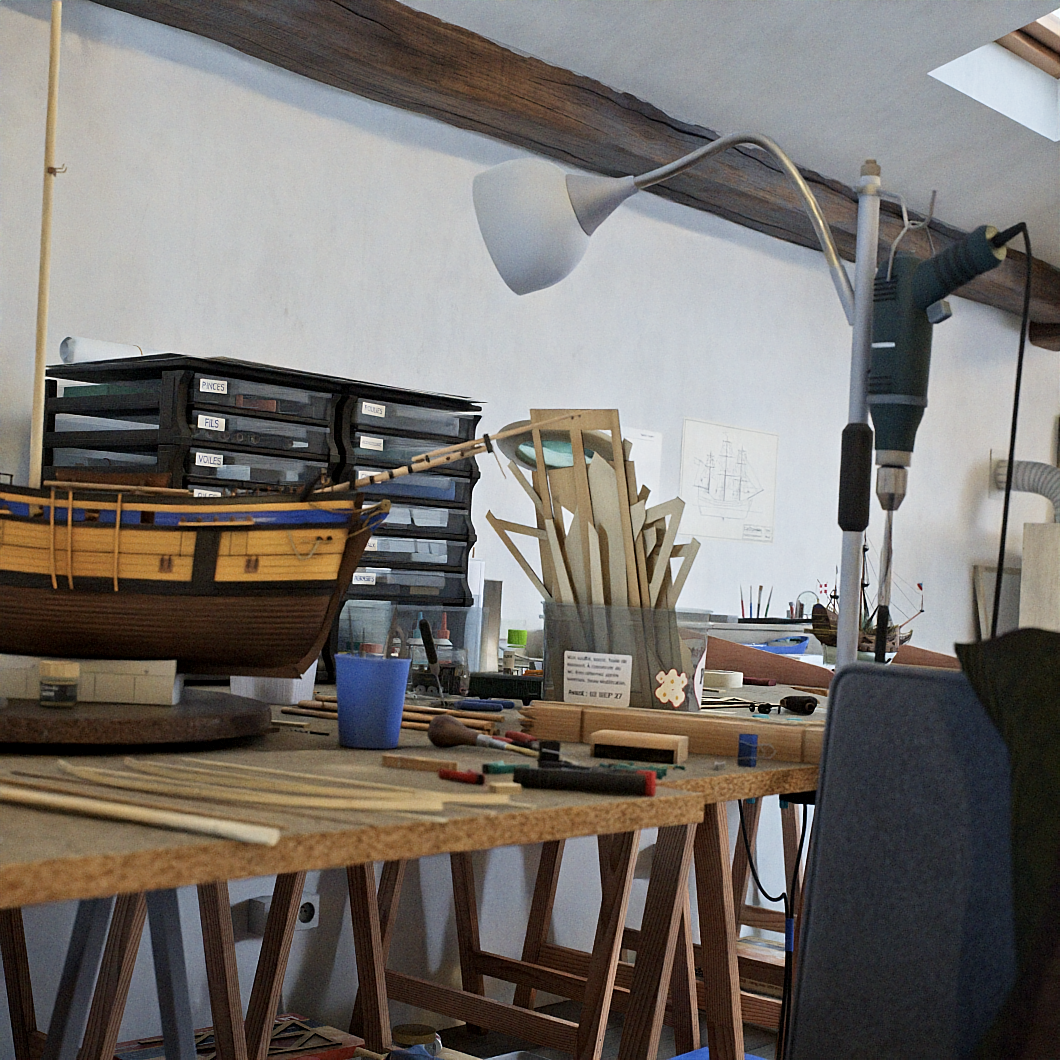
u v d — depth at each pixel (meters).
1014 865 1.045
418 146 3.366
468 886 3.403
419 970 3.423
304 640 1.657
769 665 3.185
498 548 3.570
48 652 1.604
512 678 2.249
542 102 3.319
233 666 1.659
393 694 1.640
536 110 3.313
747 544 4.262
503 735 1.860
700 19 3.265
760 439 4.293
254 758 1.511
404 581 2.962
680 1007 3.064
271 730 1.745
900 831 1.212
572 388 3.738
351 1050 2.831
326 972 3.235
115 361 2.428
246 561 1.593
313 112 3.160
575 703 1.863
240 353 3.045
